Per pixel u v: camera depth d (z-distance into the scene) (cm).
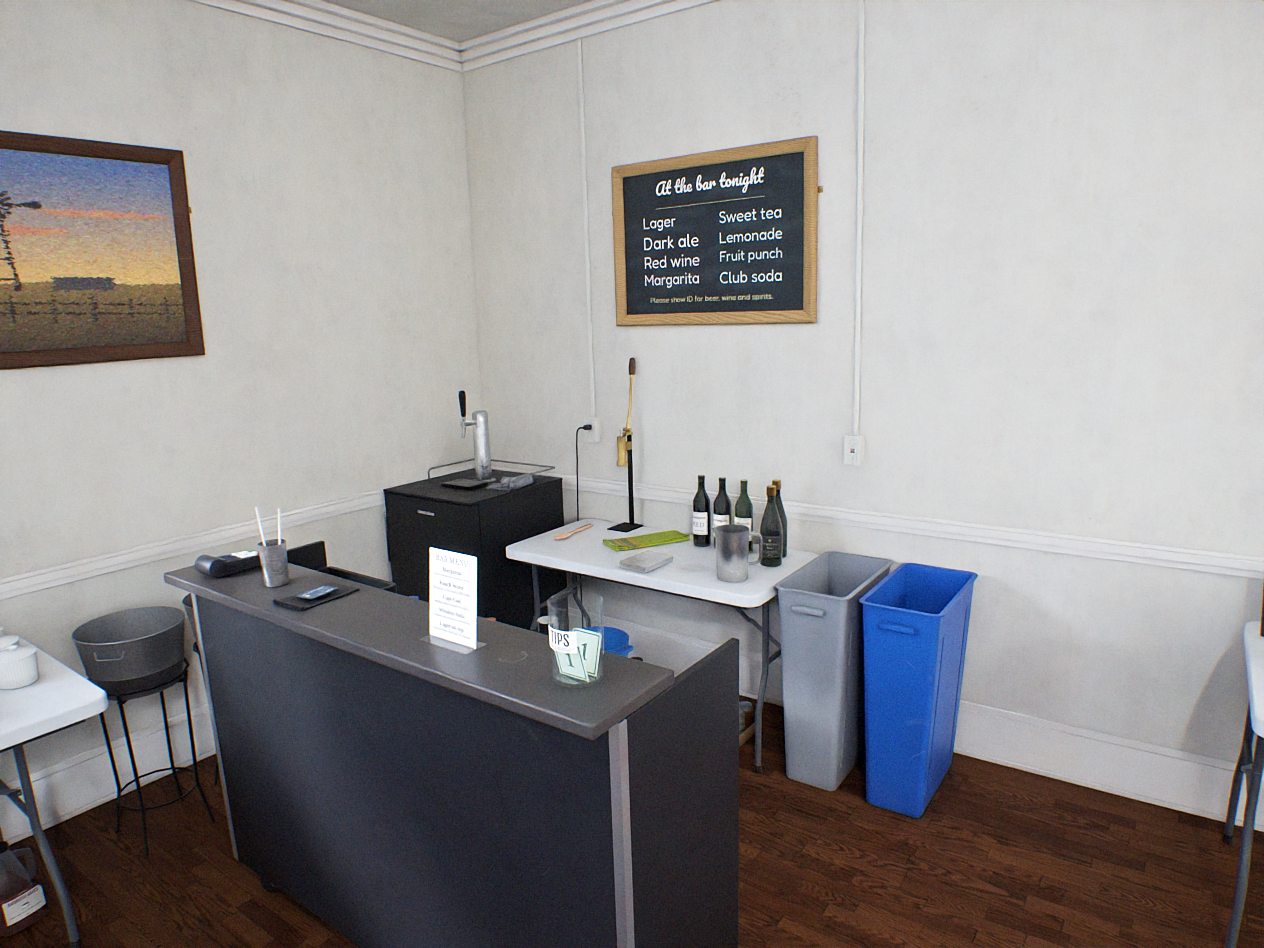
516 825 157.6
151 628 278.7
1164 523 258.3
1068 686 284.6
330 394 358.9
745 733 325.6
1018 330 274.4
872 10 283.1
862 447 312.2
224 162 309.9
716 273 337.3
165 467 302.9
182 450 307.6
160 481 301.8
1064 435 271.7
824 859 253.9
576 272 381.6
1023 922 222.5
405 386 392.3
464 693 148.1
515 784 155.4
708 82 325.2
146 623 278.3
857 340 307.0
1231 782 257.3
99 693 218.2
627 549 339.4
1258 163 227.1
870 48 286.0
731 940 181.9
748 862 254.0
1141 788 274.3
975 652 302.4
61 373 270.9
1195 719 262.0
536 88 376.3
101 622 269.5
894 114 285.4
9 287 254.8
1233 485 245.1
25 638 268.5
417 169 385.6
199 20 295.9
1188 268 242.3
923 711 262.2
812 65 299.3
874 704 272.2
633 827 143.2
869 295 302.6
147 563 300.4
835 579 323.0
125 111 278.7
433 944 183.6
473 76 397.7
